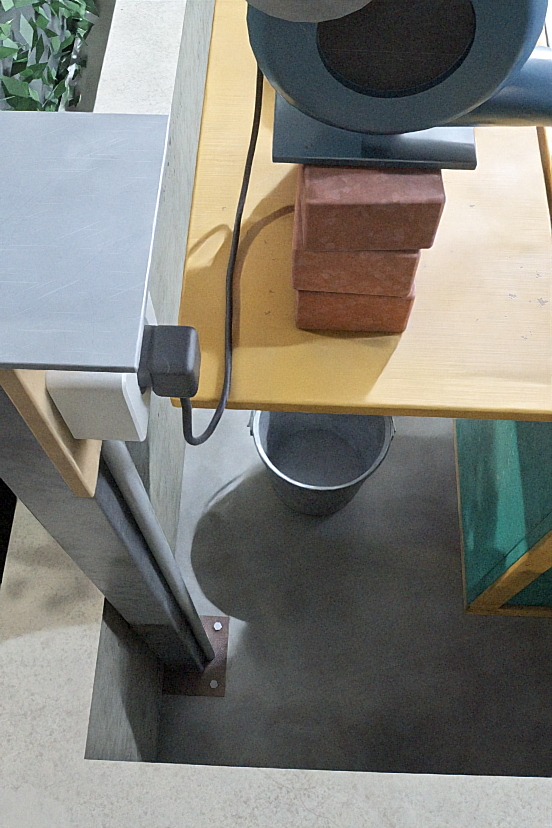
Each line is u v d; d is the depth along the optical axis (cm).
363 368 64.9
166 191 119.2
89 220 31.8
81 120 34.2
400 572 144.6
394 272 58.4
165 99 120.7
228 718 133.3
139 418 40.6
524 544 89.8
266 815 78.0
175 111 124.6
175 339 40.3
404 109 48.1
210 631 138.9
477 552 111.2
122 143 33.6
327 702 134.6
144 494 60.7
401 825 77.7
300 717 133.5
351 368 64.9
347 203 51.7
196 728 132.6
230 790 79.0
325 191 51.9
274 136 53.0
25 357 29.0
